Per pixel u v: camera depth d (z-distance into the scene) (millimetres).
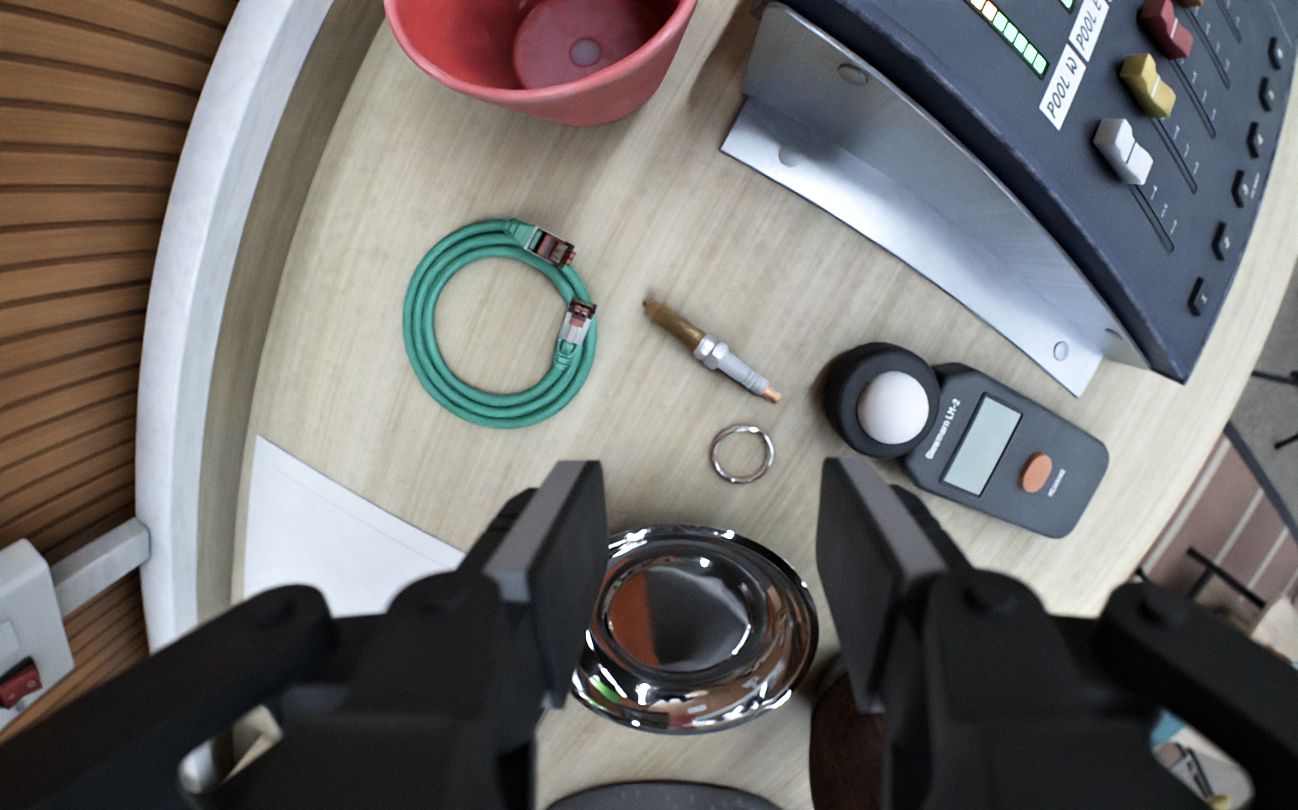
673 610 283
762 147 219
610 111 184
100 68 107
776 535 278
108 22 98
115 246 159
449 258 245
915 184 204
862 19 116
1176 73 121
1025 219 162
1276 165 171
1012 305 227
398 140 232
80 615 201
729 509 276
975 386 220
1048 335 229
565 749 347
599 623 291
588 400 265
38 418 147
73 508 183
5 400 125
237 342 245
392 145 233
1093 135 131
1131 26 114
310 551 313
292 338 269
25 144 93
